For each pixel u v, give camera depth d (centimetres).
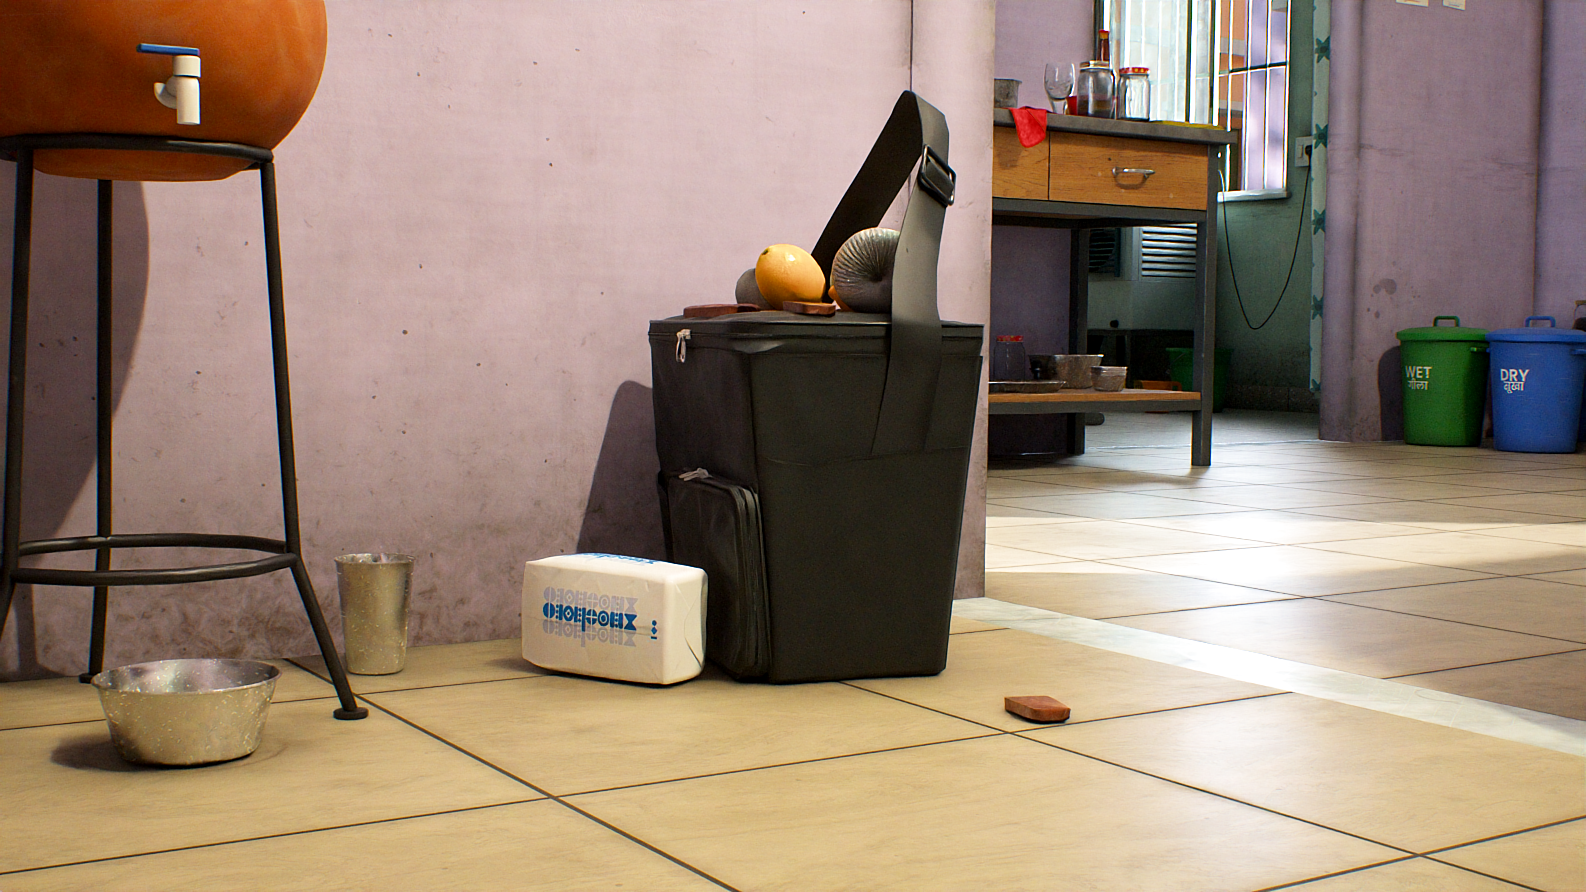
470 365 183.7
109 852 110.3
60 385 162.5
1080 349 477.2
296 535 147.8
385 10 176.6
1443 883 107.3
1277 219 756.4
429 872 107.3
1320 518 319.4
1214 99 791.2
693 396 176.9
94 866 107.4
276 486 173.7
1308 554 267.1
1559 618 208.9
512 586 187.7
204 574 138.2
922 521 168.4
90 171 142.8
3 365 159.8
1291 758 138.7
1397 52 546.5
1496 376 511.0
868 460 166.3
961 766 135.1
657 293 194.7
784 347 163.5
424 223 180.1
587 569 165.7
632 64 191.5
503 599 187.2
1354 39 539.4
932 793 127.2
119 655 166.8
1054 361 450.1
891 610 167.9
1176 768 135.2
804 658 165.2
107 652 166.2
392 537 180.3
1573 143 575.1
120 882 104.4
